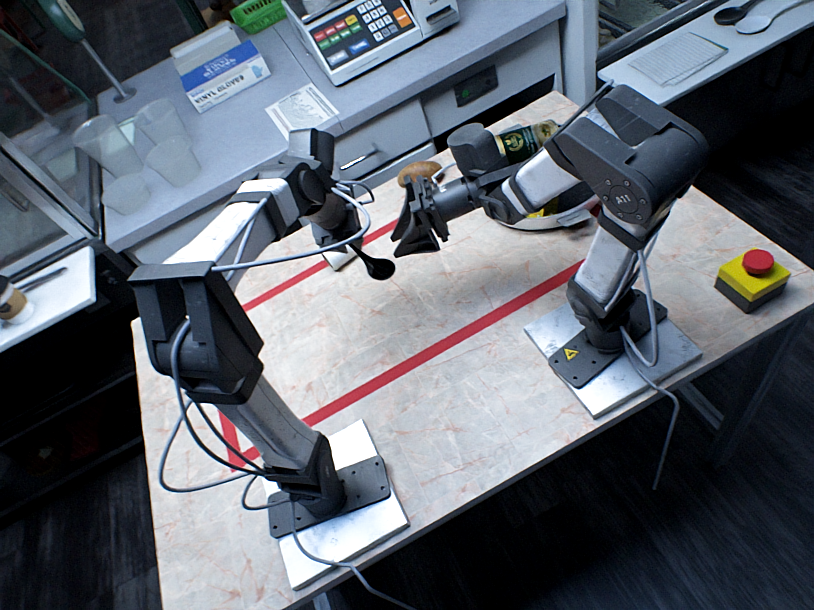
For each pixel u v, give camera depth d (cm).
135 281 52.1
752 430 148.5
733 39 138.1
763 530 134.5
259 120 143.3
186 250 55.1
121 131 161.2
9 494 194.5
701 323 83.9
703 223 94.5
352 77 142.4
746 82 174.1
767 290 79.5
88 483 203.6
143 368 113.6
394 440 87.4
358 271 111.9
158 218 130.8
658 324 84.1
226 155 137.8
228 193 133.7
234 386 56.2
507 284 99.0
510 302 96.5
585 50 140.9
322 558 78.0
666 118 52.2
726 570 132.0
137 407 190.1
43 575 186.2
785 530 133.2
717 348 80.9
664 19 147.9
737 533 135.7
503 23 136.3
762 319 81.5
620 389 79.9
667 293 88.6
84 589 178.6
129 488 196.9
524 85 150.4
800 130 203.6
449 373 91.7
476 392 88.1
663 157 50.5
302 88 146.5
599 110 56.1
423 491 81.2
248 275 121.1
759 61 169.7
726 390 156.6
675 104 167.9
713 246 91.2
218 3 403.6
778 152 200.6
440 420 87.1
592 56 143.1
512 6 139.9
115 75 434.1
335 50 137.6
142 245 135.3
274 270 119.6
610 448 156.5
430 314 100.1
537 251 101.4
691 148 51.0
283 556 79.9
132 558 180.2
